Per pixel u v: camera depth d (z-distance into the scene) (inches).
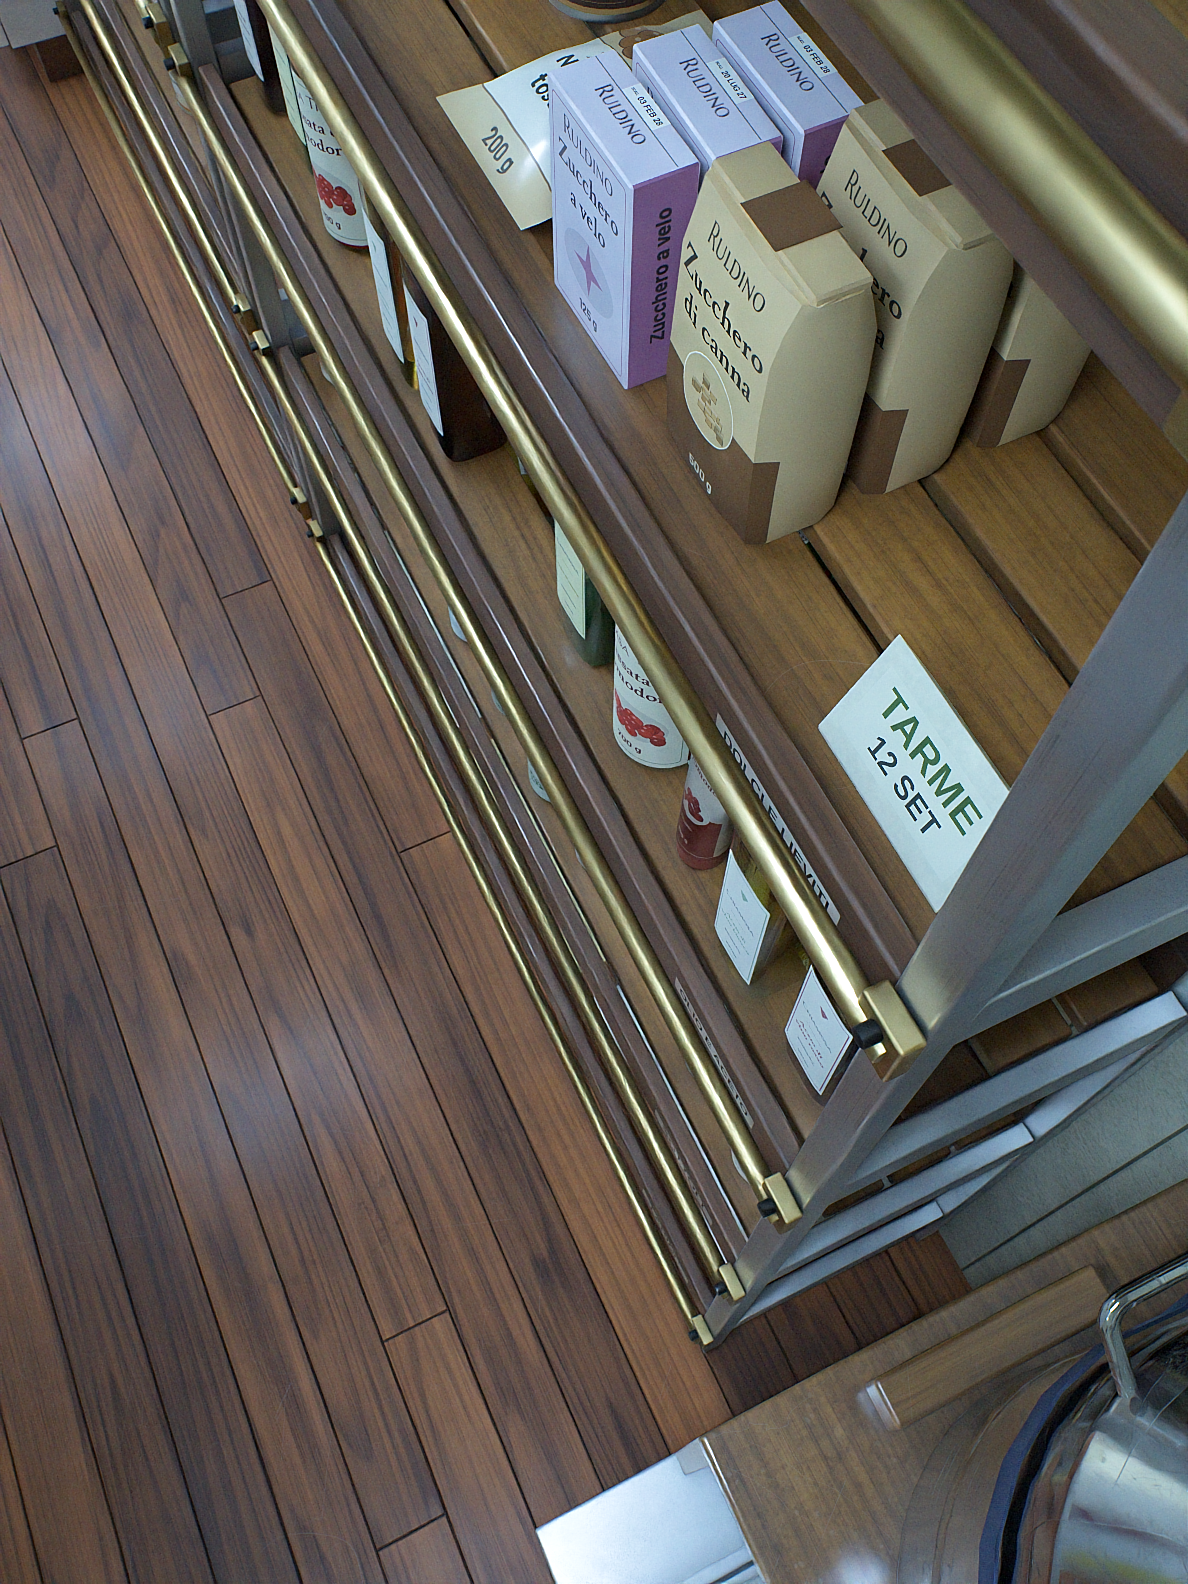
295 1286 66.72
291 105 49.73
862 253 23.79
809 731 25.12
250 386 91.89
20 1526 62.40
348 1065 71.47
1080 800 14.50
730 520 26.83
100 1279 66.94
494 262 29.09
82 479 88.50
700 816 36.50
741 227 22.51
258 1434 63.90
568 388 27.53
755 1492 38.38
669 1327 65.78
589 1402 64.37
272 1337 65.72
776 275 22.04
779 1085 36.59
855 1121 26.82
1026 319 24.89
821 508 26.68
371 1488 62.90
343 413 65.29
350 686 81.59
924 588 26.50
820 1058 33.45
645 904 37.93
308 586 84.78
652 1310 66.11
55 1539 62.16
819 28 33.70
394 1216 68.11
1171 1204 41.73
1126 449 27.95
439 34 33.69
